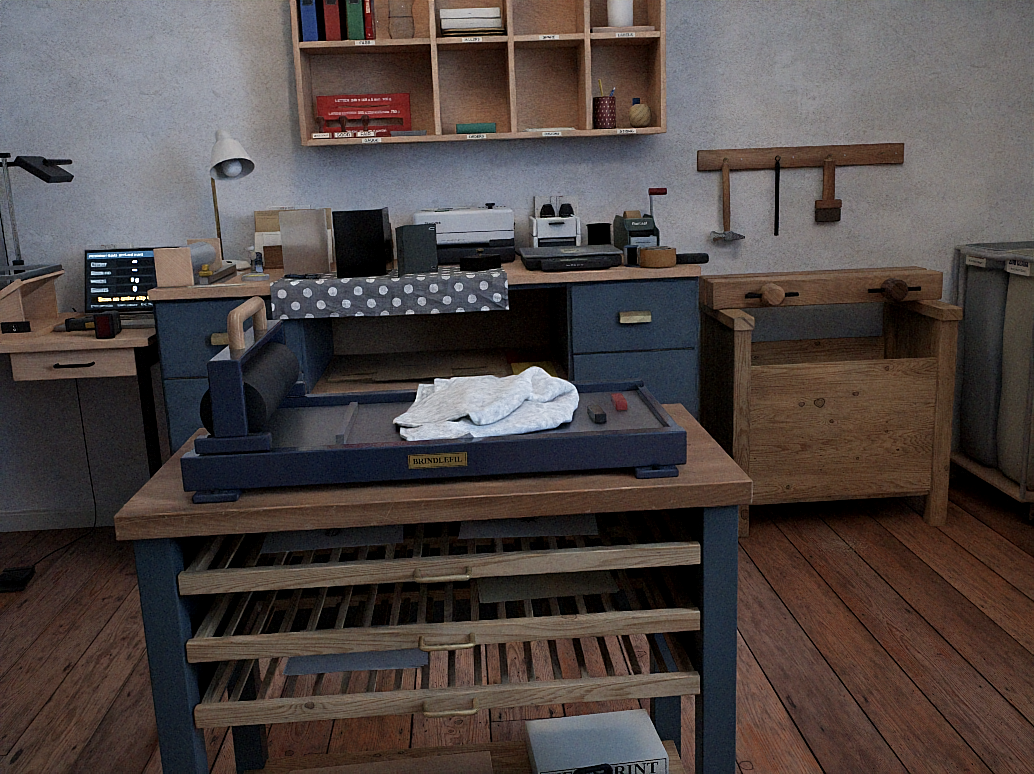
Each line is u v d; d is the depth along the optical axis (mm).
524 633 1402
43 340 2874
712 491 1357
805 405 3166
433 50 3087
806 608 2723
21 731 2260
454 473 1376
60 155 3293
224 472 1355
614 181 3430
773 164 3435
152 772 2087
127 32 3224
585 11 3092
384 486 1389
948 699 2250
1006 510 3391
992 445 3446
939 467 3228
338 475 1366
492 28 3117
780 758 2055
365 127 3168
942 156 3485
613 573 1816
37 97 3249
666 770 1739
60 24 3206
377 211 2867
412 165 3374
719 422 3356
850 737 2119
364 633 1386
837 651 2484
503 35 3295
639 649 2531
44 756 2160
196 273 3163
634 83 3356
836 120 3434
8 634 2744
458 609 1811
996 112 3464
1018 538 3148
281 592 1782
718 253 3508
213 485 1357
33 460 3508
